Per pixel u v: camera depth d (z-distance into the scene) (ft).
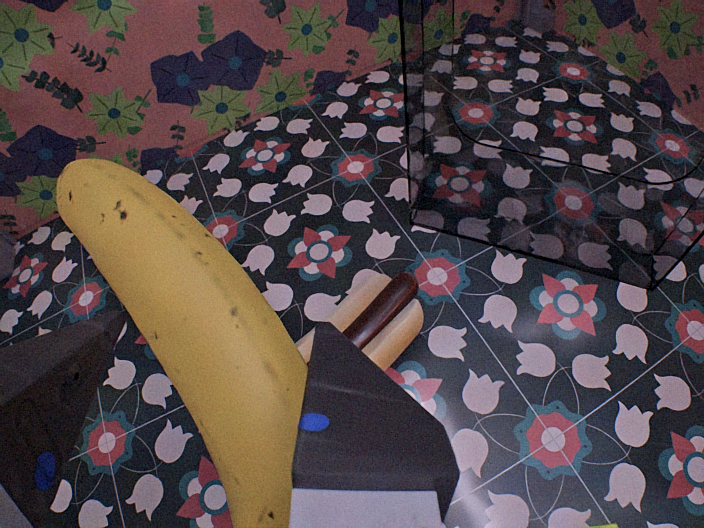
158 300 0.339
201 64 1.448
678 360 0.955
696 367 0.935
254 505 0.313
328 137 1.602
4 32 1.055
